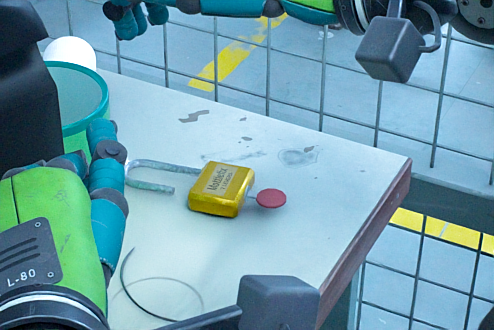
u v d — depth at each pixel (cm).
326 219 81.4
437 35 55.0
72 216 51.6
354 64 272.7
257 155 87.8
